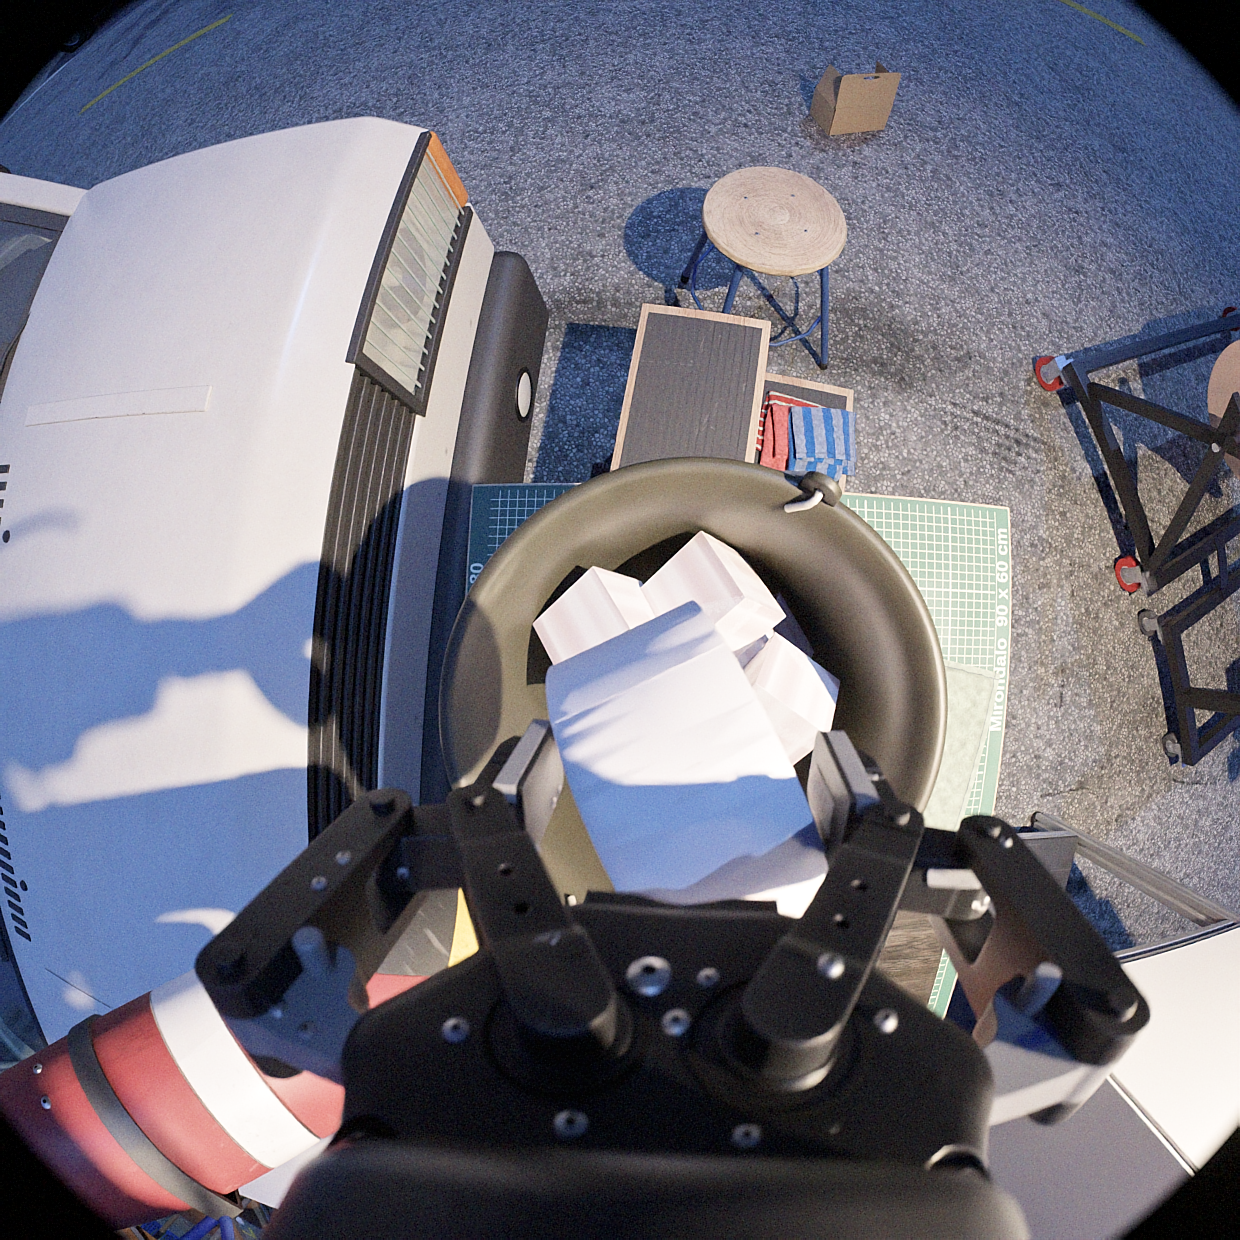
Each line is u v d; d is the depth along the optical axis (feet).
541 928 0.225
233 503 1.563
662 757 0.419
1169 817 3.945
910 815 0.324
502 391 2.772
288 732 1.669
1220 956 1.333
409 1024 0.184
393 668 2.307
